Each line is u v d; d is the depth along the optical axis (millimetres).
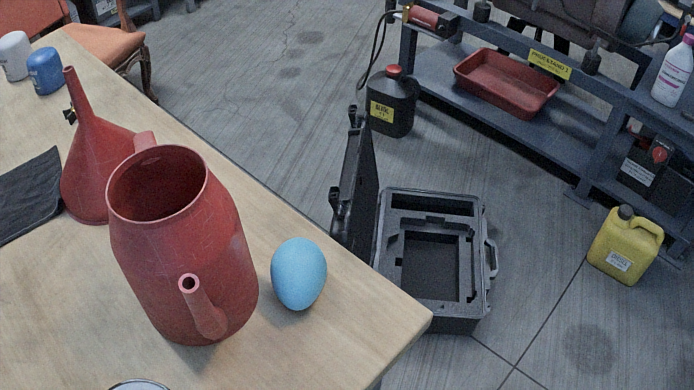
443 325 1336
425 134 1966
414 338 500
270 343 483
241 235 444
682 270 1521
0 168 647
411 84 1835
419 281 1454
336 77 2223
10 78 805
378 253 1416
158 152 416
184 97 2121
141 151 407
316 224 1650
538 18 1556
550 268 1538
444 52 2176
